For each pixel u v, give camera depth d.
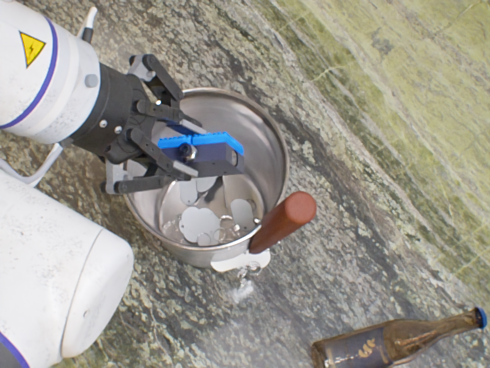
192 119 1.024
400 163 1.457
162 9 1.536
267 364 1.377
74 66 0.854
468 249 1.418
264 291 1.407
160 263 1.421
